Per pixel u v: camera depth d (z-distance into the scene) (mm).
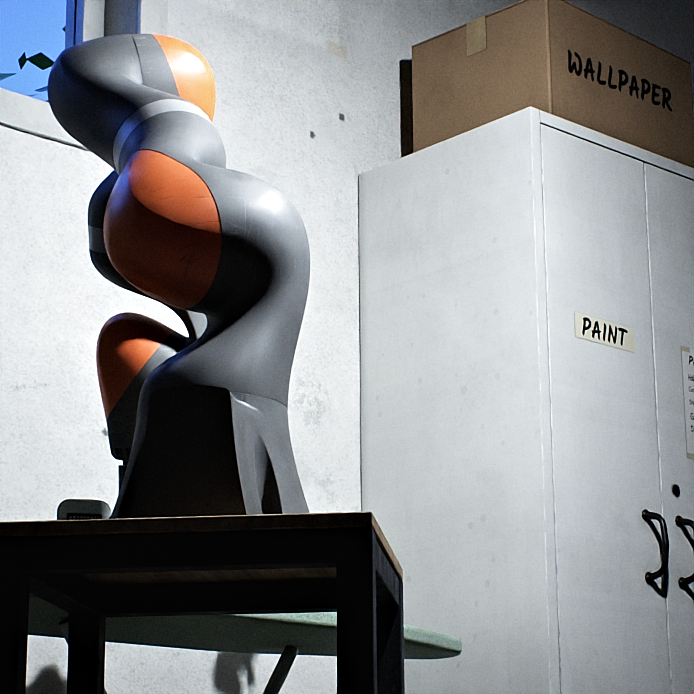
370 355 3536
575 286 3319
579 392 3267
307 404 3449
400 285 3508
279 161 3525
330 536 1930
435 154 3499
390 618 2240
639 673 3224
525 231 3290
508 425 3239
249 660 3237
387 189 3583
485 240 3361
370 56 3752
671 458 3405
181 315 2595
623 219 3452
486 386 3295
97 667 2262
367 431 3505
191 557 1939
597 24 3579
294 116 3575
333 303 3545
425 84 3659
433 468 3358
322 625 2758
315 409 3459
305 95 3606
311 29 3654
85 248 3178
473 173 3414
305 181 3560
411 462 3402
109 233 2162
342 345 3539
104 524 1955
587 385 3286
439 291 3426
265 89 3538
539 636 3103
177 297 2164
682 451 3431
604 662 3169
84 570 1958
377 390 3504
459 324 3373
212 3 3491
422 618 3312
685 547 3380
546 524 3140
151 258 2128
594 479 3247
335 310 3545
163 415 2035
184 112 2350
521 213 3305
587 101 3506
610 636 3192
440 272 3433
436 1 3923
